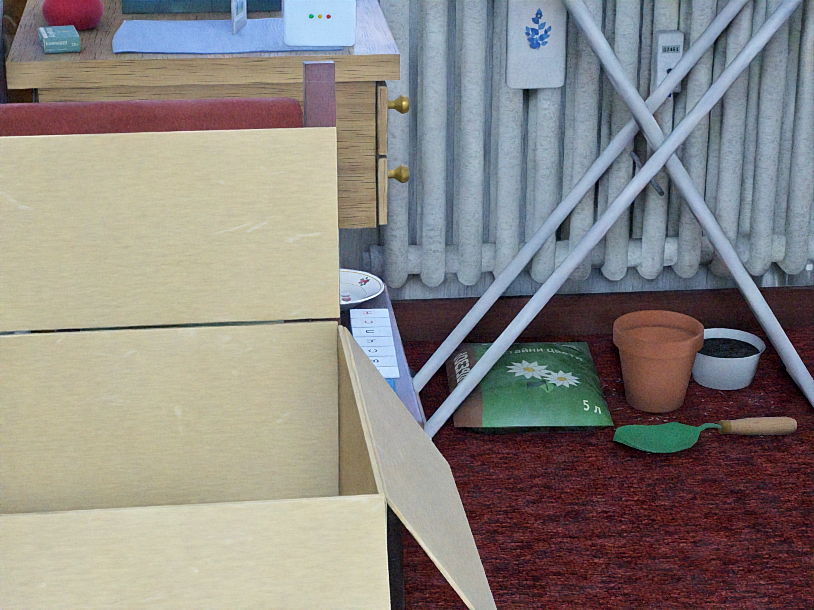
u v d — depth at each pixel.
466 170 3.054
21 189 1.431
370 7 2.201
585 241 2.797
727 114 3.071
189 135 1.436
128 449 1.501
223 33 2.077
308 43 2.023
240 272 1.468
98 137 1.428
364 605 1.196
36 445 1.490
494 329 3.285
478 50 2.983
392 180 3.045
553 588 2.496
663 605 2.458
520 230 3.241
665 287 3.307
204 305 1.471
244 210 1.456
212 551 1.191
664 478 2.795
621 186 3.089
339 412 1.504
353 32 2.022
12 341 1.457
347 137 2.029
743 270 2.869
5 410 1.476
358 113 2.021
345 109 2.018
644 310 3.063
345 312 1.976
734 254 2.859
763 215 3.134
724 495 2.745
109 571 1.182
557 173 3.079
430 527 1.287
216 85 1.994
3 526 1.180
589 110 3.037
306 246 1.469
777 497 2.741
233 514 1.197
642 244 3.147
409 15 3.087
